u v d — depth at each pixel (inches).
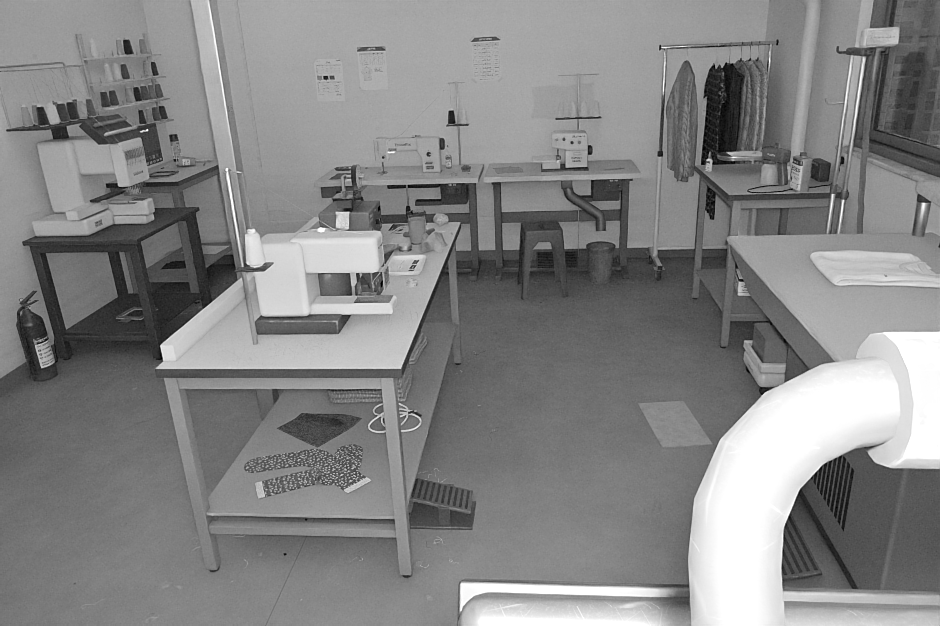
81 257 175.46
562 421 128.61
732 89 176.14
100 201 158.56
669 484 109.59
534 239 183.23
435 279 110.33
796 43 169.47
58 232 155.01
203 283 182.79
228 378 84.77
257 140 214.39
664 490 108.23
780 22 180.55
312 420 113.54
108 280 186.33
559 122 205.29
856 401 6.68
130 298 182.68
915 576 75.85
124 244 152.25
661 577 91.22
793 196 140.66
